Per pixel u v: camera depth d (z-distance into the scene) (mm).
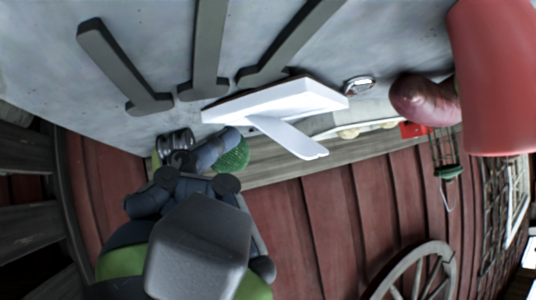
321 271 594
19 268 299
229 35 112
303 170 571
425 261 764
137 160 475
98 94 124
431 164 776
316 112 280
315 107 256
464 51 94
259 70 156
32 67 61
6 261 133
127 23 74
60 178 357
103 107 147
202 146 155
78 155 422
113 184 451
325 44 146
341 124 354
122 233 83
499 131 79
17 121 275
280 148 557
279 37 123
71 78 90
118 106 157
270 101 186
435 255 761
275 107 213
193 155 146
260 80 174
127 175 464
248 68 158
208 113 227
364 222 650
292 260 569
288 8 98
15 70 52
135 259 74
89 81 103
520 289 1106
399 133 691
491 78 78
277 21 108
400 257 624
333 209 619
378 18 115
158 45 100
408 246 665
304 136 273
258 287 88
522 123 64
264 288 90
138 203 98
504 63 68
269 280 98
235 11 92
